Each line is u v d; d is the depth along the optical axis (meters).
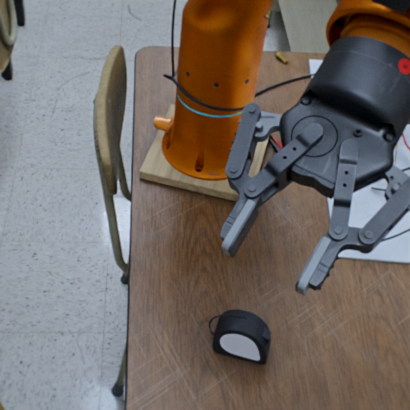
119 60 1.272
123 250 1.927
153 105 1.229
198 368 0.864
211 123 1.016
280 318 0.929
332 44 0.478
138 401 0.825
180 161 1.082
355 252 1.020
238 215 0.450
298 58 1.378
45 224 1.968
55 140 2.224
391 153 0.447
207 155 1.060
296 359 0.886
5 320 1.732
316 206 1.087
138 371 0.853
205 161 1.066
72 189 2.076
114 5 2.841
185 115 1.030
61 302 1.786
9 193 2.040
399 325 0.939
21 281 1.821
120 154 1.388
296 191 1.107
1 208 1.996
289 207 1.080
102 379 1.642
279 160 0.449
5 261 1.862
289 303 0.948
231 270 0.980
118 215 2.019
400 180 0.445
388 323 0.940
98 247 1.926
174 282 0.955
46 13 2.750
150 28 2.743
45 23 2.699
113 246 1.325
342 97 0.442
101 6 2.826
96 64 2.538
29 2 2.797
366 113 0.444
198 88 0.978
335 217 0.434
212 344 0.891
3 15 1.865
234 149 0.462
